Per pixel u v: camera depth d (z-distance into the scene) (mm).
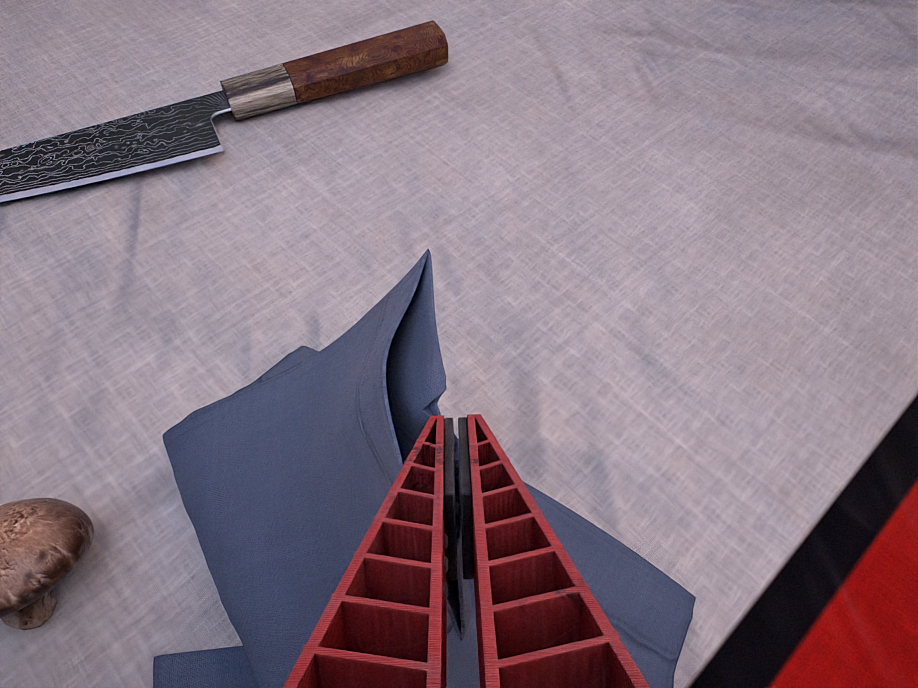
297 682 77
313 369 230
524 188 371
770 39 467
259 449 233
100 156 361
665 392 300
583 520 264
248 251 337
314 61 392
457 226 353
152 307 315
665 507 270
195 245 337
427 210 358
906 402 303
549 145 393
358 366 194
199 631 236
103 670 228
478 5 476
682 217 364
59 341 302
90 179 352
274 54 432
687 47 457
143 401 286
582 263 342
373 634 91
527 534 110
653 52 452
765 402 300
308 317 315
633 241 352
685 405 297
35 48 424
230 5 462
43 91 401
